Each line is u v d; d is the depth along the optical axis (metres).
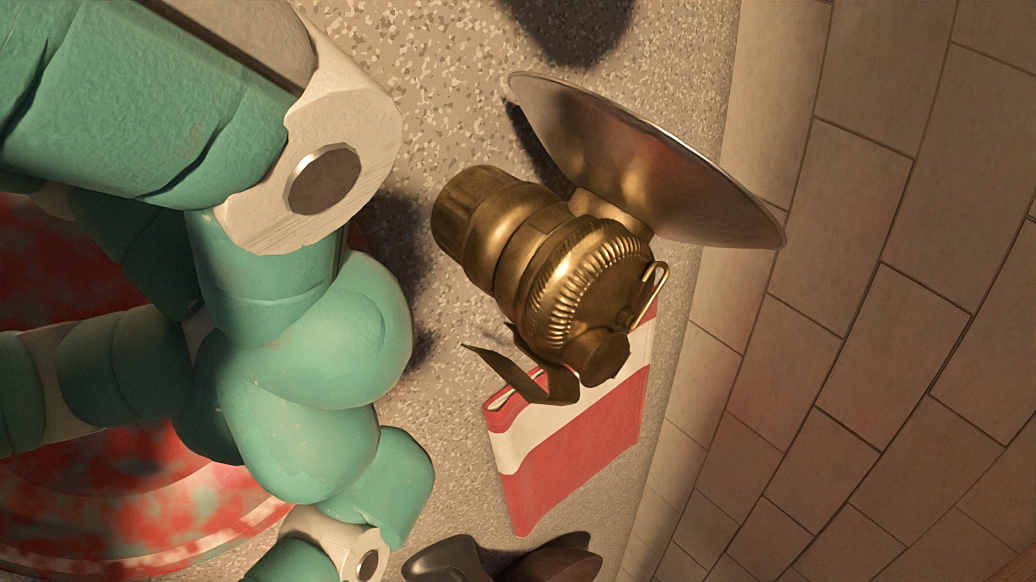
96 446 0.176
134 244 0.057
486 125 0.239
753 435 0.477
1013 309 0.239
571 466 0.473
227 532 0.230
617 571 0.877
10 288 0.130
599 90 0.273
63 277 0.143
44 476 0.162
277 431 0.061
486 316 0.305
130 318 0.065
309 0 0.162
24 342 0.058
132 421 0.066
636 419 0.513
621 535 0.747
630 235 0.194
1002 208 0.227
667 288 0.431
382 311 0.061
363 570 0.087
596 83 0.269
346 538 0.086
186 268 0.059
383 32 0.186
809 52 0.291
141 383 0.062
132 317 0.065
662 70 0.296
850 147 0.297
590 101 0.155
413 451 0.103
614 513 0.660
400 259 0.246
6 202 0.112
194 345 0.065
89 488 0.180
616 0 0.247
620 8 0.252
